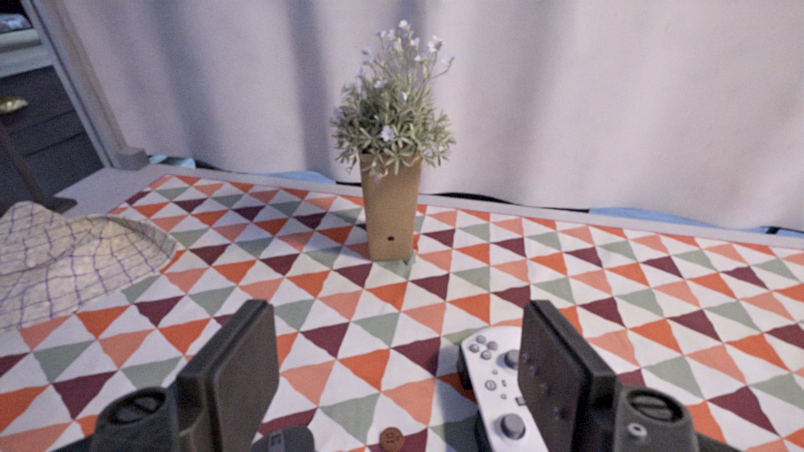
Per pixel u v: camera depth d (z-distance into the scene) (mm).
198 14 622
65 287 500
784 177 612
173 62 698
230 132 739
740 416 393
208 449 79
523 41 572
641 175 675
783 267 588
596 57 561
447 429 374
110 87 751
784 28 509
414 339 460
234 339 92
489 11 564
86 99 700
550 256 594
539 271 565
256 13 619
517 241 623
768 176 609
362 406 391
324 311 492
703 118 598
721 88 568
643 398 75
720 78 561
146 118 791
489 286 537
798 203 648
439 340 460
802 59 521
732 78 557
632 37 541
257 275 543
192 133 789
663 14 522
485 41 588
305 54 648
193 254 576
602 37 545
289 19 624
